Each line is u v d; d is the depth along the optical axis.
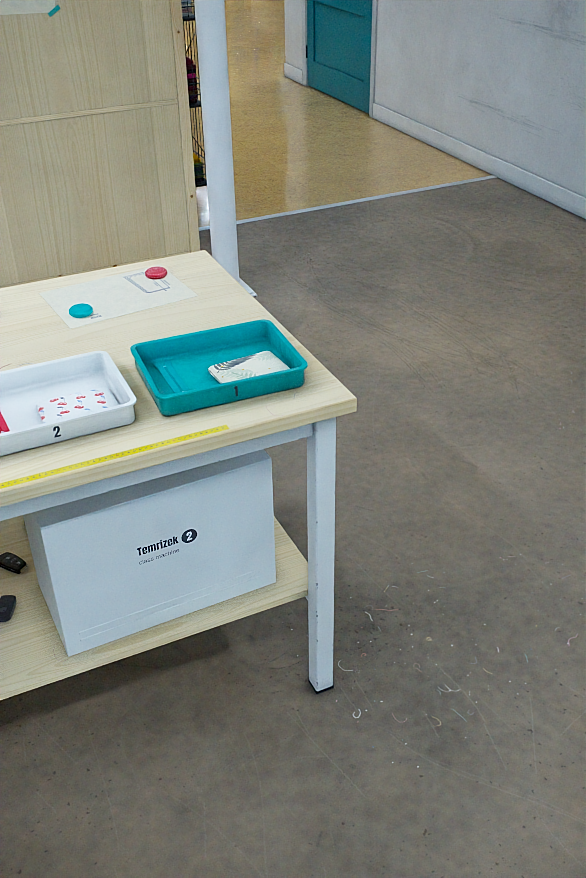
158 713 2.084
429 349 3.513
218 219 3.742
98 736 2.033
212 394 1.647
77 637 1.832
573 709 2.076
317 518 1.835
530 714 2.066
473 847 1.799
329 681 2.119
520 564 2.485
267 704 2.101
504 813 1.860
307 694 2.123
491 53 5.009
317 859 1.783
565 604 2.355
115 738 2.028
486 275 4.081
